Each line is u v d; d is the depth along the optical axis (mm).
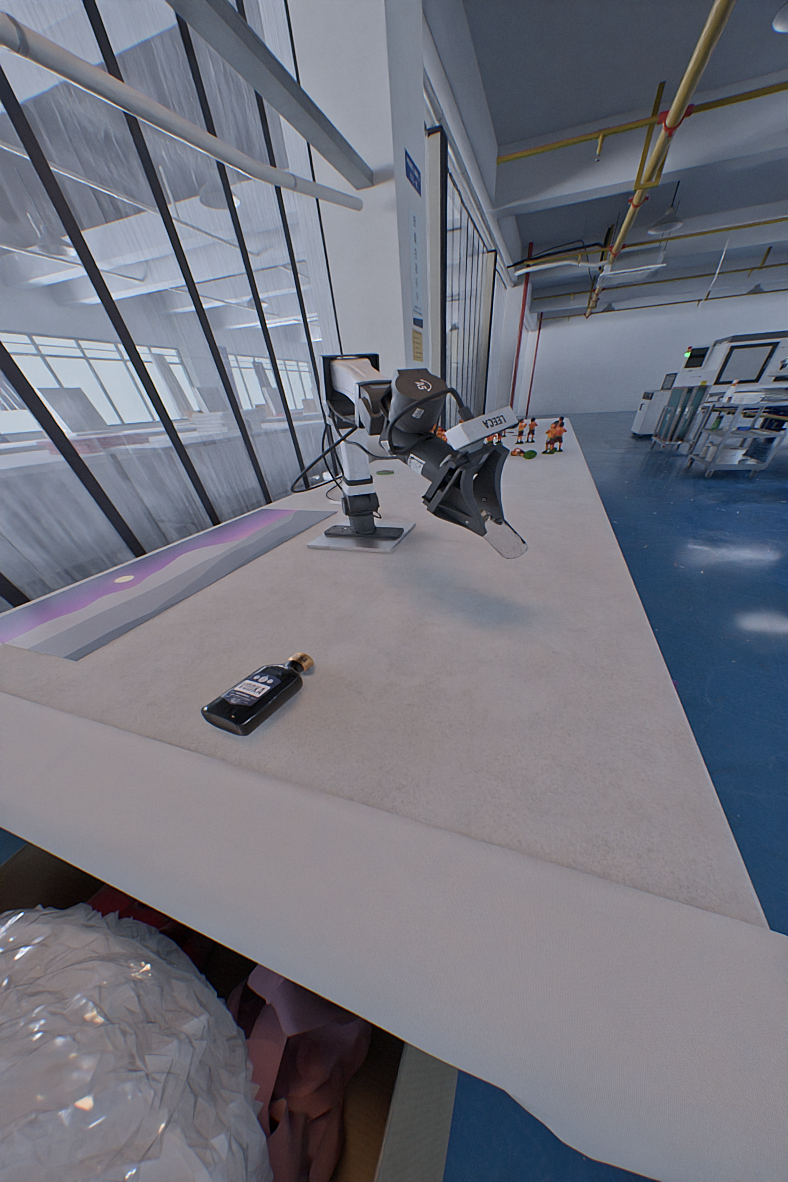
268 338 1674
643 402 7130
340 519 1107
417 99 1967
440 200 3046
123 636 592
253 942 251
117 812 322
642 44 2922
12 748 394
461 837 292
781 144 3505
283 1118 438
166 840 298
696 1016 201
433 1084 486
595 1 2570
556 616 568
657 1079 184
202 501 1499
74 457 1062
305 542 942
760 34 2905
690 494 3438
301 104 1386
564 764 345
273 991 509
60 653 558
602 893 254
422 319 2593
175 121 1068
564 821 300
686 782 323
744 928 232
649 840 284
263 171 1379
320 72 1736
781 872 800
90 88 896
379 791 332
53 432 1006
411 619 586
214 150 1198
